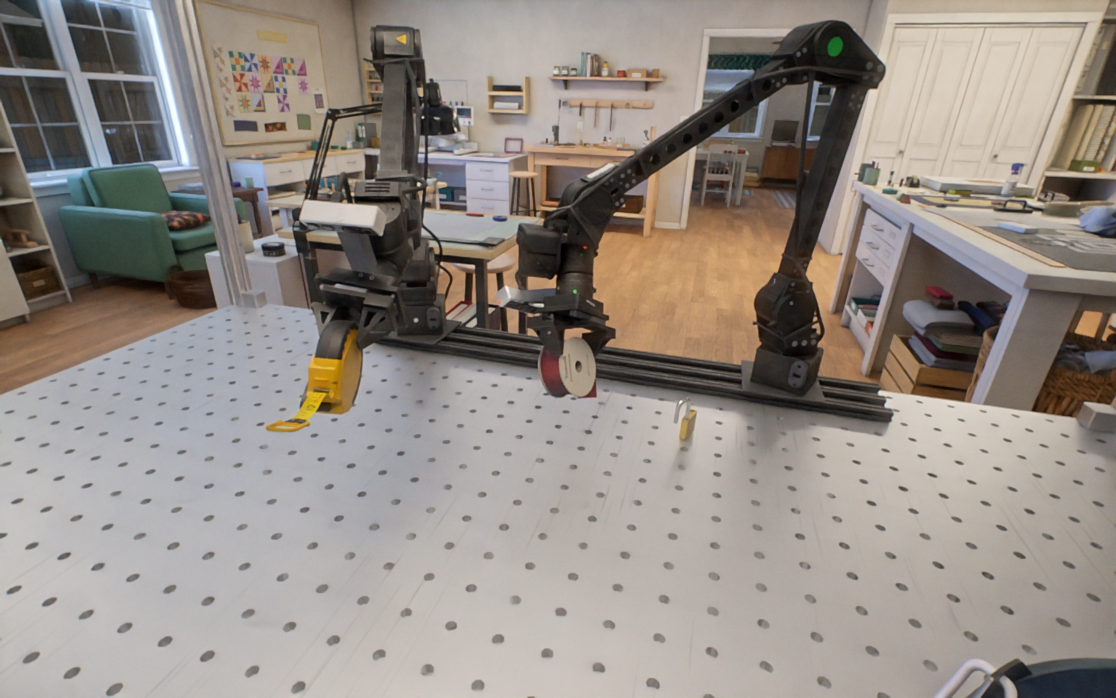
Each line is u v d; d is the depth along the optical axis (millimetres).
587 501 737
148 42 4439
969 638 570
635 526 698
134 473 766
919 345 2643
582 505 730
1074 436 923
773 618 575
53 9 3776
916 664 532
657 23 5846
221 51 4961
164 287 4113
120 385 994
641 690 501
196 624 550
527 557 644
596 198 754
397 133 841
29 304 3555
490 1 6198
